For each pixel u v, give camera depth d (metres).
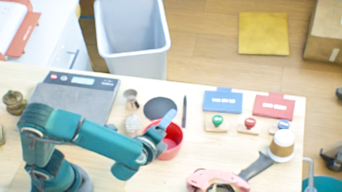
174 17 2.853
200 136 1.355
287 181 1.266
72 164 1.195
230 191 1.243
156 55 2.107
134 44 2.561
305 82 2.537
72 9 1.901
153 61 2.146
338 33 2.442
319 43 2.487
